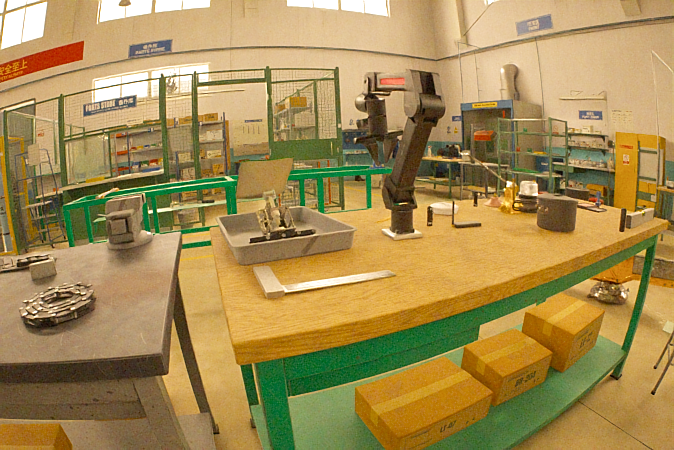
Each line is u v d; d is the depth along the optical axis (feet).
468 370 4.269
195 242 7.943
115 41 24.420
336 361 1.897
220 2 26.852
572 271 2.343
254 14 28.129
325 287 2.127
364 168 10.715
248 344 1.542
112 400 1.505
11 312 1.656
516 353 3.981
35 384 1.321
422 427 3.120
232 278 2.325
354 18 31.478
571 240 2.764
